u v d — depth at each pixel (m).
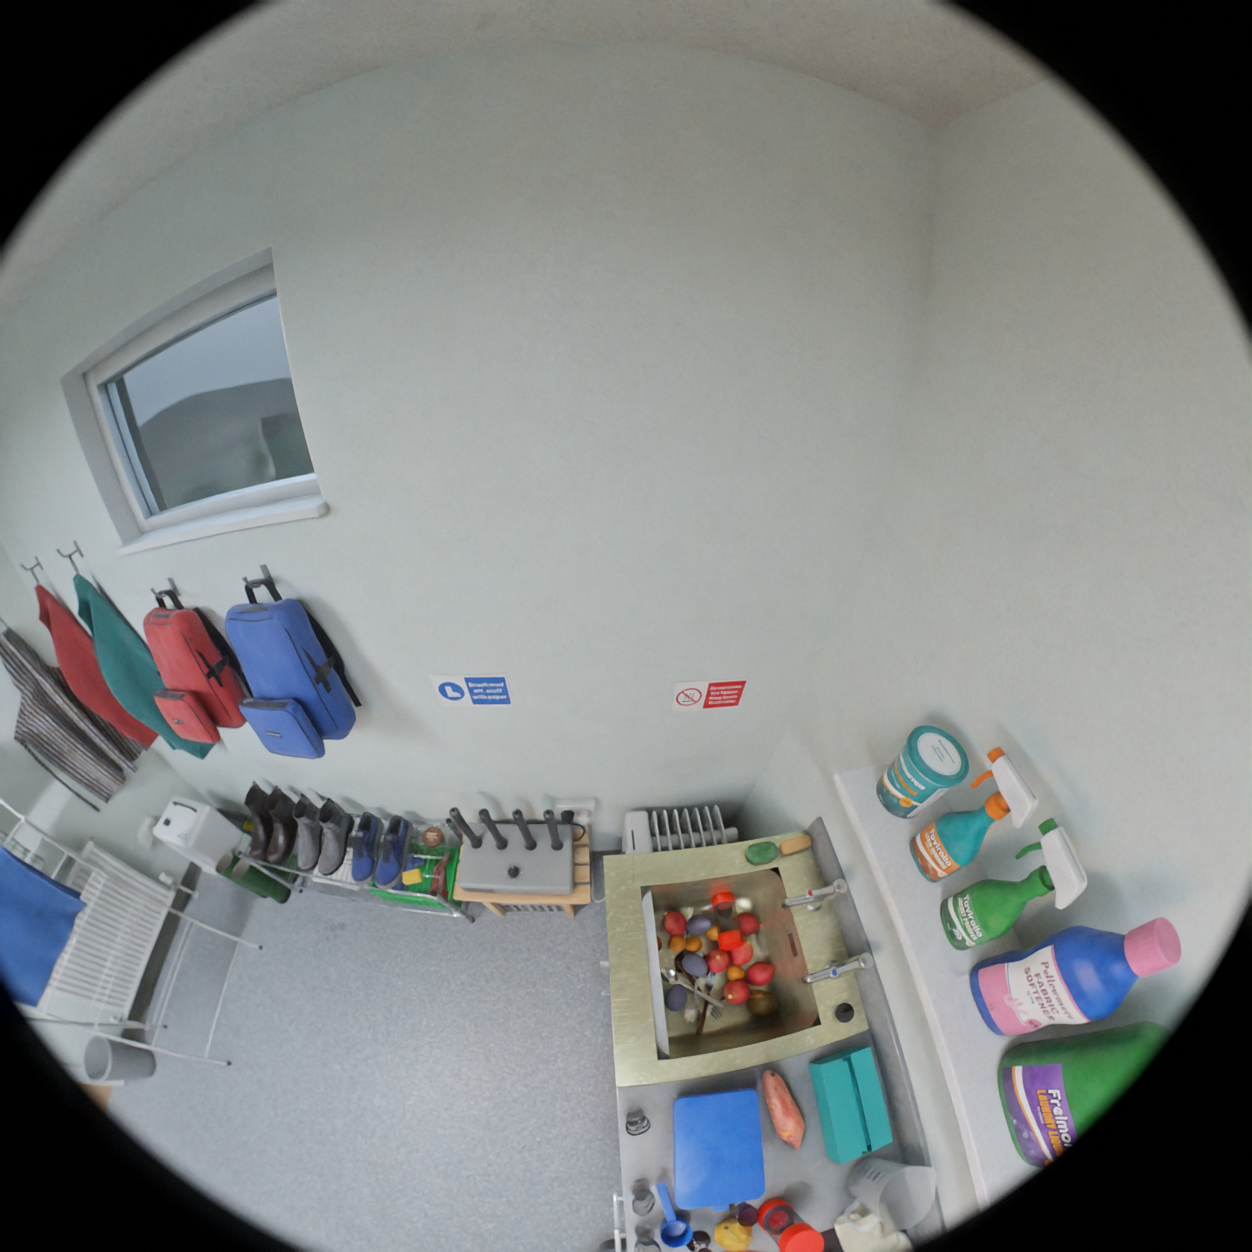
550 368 0.517
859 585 0.754
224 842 1.180
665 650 0.871
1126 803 0.182
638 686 0.939
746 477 0.635
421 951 1.238
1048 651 0.320
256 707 0.652
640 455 0.608
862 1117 0.300
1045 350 0.251
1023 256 0.220
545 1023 1.043
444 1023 0.998
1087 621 0.263
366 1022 0.934
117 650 0.685
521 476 0.618
